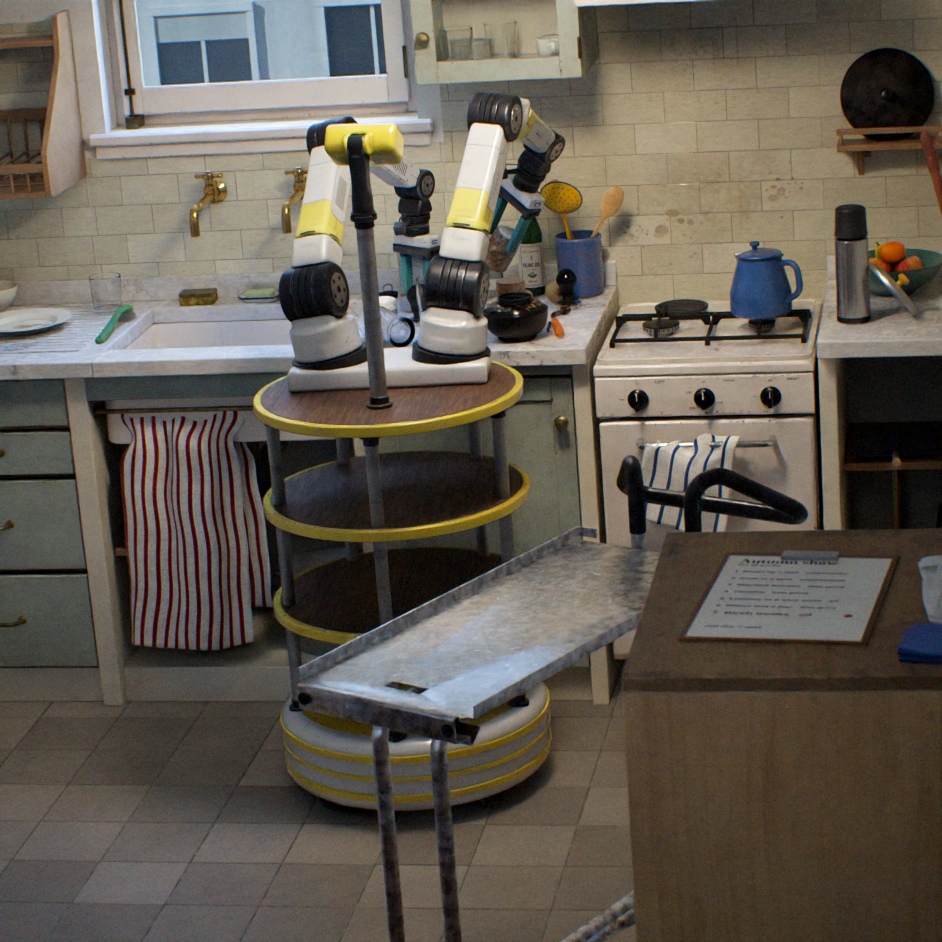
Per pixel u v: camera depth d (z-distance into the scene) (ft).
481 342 18.789
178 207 22.047
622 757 19.725
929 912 9.750
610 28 20.977
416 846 18.507
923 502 21.750
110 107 22.090
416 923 17.373
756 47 20.826
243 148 21.754
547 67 20.142
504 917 17.364
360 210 17.883
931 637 9.717
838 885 9.778
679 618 10.205
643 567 14.680
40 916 17.860
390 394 18.638
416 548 20.100
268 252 22.034
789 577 10.521
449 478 19.162
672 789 9.772
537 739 19.131
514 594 14.412
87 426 20.740
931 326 19.600
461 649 13.672
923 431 20.995
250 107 21.894
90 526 21.000
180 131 21.772
